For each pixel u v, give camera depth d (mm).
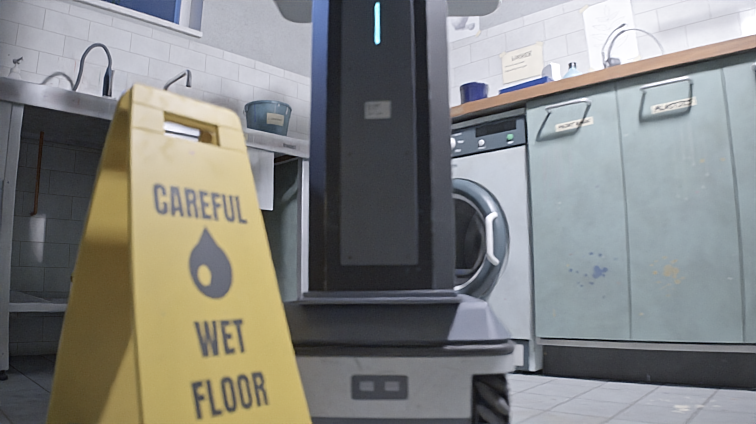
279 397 756
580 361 1562
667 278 1351
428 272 953
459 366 921
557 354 1615
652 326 1366
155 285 655
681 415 1049
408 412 918
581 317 1506
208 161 798
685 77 1315
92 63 2210
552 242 1588
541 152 1635
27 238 1966
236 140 863
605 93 1505
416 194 971
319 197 995
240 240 800
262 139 2147
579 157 1549
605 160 1494
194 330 680
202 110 821
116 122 738
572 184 1558
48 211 2037
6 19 1939
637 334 1391
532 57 2350
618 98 1478
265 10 2948
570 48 2229
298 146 2282
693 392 1253
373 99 995
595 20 2154
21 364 1689
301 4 1355
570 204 1558
